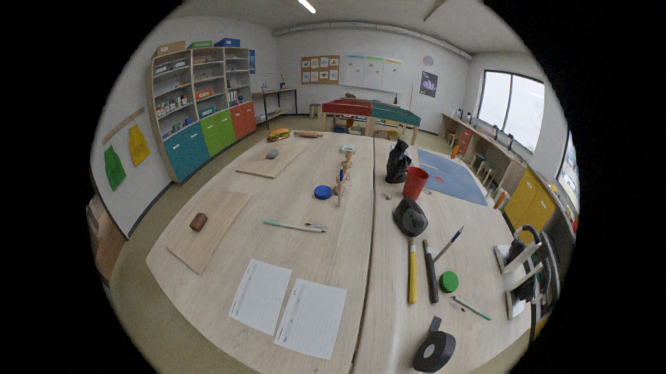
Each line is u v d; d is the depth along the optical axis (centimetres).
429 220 40.9
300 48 280.2
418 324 19.9
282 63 316.0
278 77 348.2
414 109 336.6
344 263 31.4
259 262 30.2
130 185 67.4
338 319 22.1
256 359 14.1
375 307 23.9
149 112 68.5
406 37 203.3
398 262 31.3
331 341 18.8
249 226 37.6
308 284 27.5
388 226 39.4
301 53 291.2
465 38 96.5
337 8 139.7
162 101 84.9
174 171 128.6
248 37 173.7
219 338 15.1
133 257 50.5
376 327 20.7
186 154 143.8
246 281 26.1
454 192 52.0
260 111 339.2
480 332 12.9
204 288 22.5
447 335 12.5
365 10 138.0
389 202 46.6
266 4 89.8
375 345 17.9
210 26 71.8
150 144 92.5
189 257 26.1
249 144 243.7
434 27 122.7
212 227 34.5
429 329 18.2
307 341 18.6
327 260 31.9
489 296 19.2
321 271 29.9
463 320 17.5
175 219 35.8
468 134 211.1
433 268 27.7
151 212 104.6
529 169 65.7
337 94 362.9
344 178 45.0
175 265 24.0
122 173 48.1
